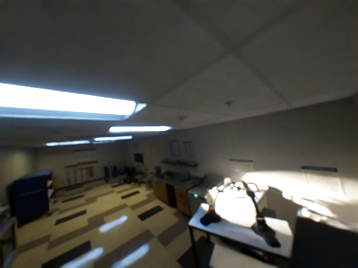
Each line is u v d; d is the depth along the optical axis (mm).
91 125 1415
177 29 294
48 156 5293
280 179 1780
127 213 2976
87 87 530
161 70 458
